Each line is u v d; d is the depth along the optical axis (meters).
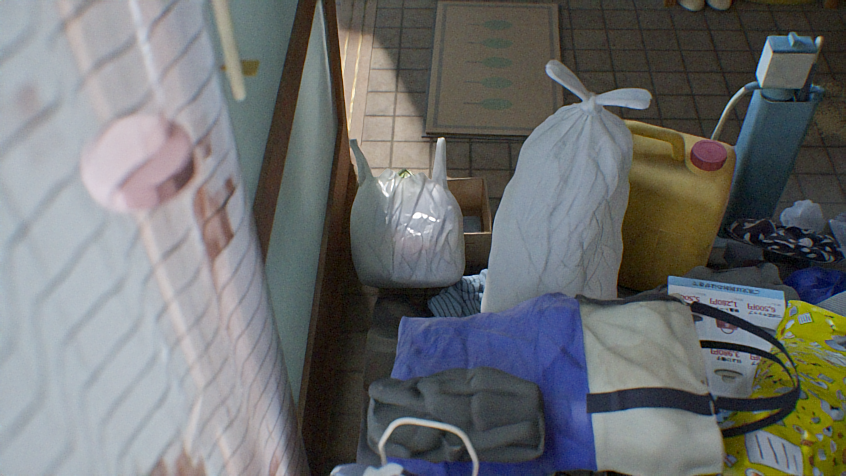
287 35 1.426
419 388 1.196
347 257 2.020
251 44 1.171
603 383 1.189
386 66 2.498
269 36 1.285
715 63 2.485
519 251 1.515
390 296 1.896
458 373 1.176
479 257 1.974
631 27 2.606
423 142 2.282
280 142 1.323
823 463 1.221
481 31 2.585
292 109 1.419
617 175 1.410
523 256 1.514
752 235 1.791
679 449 1.130
